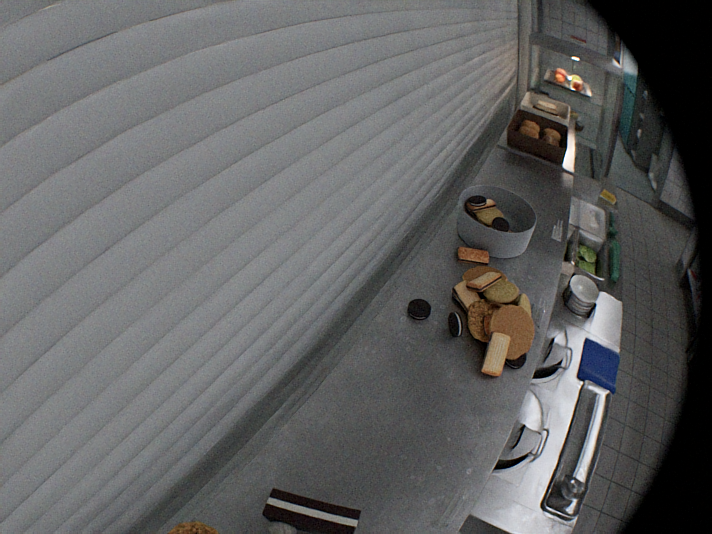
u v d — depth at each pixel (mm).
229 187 502
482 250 757
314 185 651
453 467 474
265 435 894
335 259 812
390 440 528
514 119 1199
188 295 522
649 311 1883
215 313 580
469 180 1589
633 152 3506
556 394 902
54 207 326
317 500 434
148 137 378
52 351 383
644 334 1773
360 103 659
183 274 501
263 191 558
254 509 482
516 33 1765
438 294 714
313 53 519
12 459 365
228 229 532
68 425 432
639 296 2007
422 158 1007
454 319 621
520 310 570
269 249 626
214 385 653
